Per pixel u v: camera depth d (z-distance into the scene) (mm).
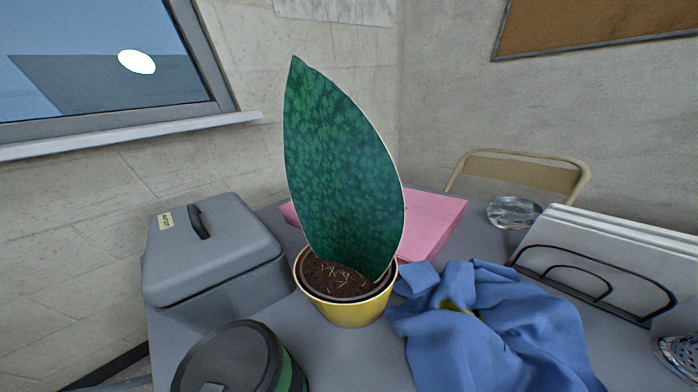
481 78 903
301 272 288
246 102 716
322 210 254
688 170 664
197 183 729
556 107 793
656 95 634
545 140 864
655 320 285
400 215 184
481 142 1035
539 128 858
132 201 638
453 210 455
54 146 438
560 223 300
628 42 616
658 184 720
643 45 606
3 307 562
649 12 570
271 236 310
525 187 1005
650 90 636
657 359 248
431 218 437
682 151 653
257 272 299
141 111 584
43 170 505
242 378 154
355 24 839
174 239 318
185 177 698
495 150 852
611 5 603
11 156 410
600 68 678
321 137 190
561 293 331
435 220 430
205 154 706
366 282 268
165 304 247
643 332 274
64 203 550
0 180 473
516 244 432
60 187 534
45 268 581
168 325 346
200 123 578
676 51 577
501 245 433
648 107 654
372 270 256
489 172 917
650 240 248
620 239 261
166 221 369
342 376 263
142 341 854
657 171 707
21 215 514
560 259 323
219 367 162
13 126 467
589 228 283
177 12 547
